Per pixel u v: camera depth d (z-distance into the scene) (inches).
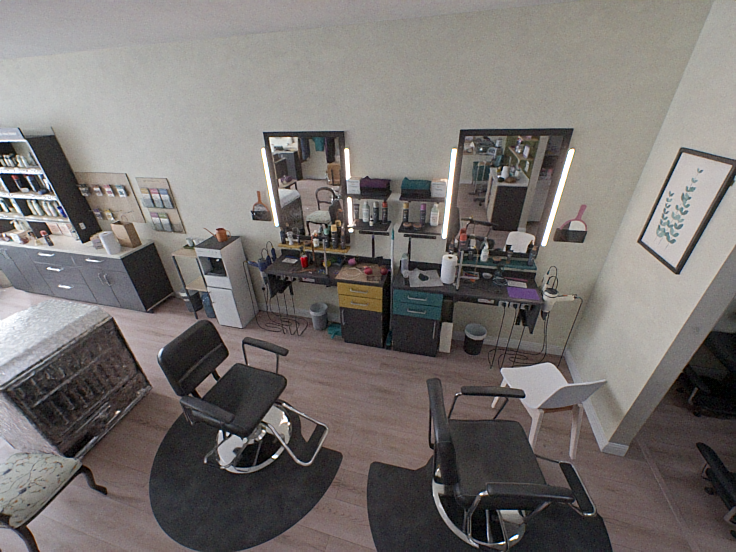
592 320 104.00
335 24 86.84
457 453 71.89
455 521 74.82
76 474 75.49
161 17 72.51
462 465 69.57
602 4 72.19
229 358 127.18
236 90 104.75
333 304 141.34
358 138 101.92
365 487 83.52
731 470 83.90
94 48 107.76
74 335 86.98
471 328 125.23
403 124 96.21
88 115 125.72
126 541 75.09
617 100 79.94
